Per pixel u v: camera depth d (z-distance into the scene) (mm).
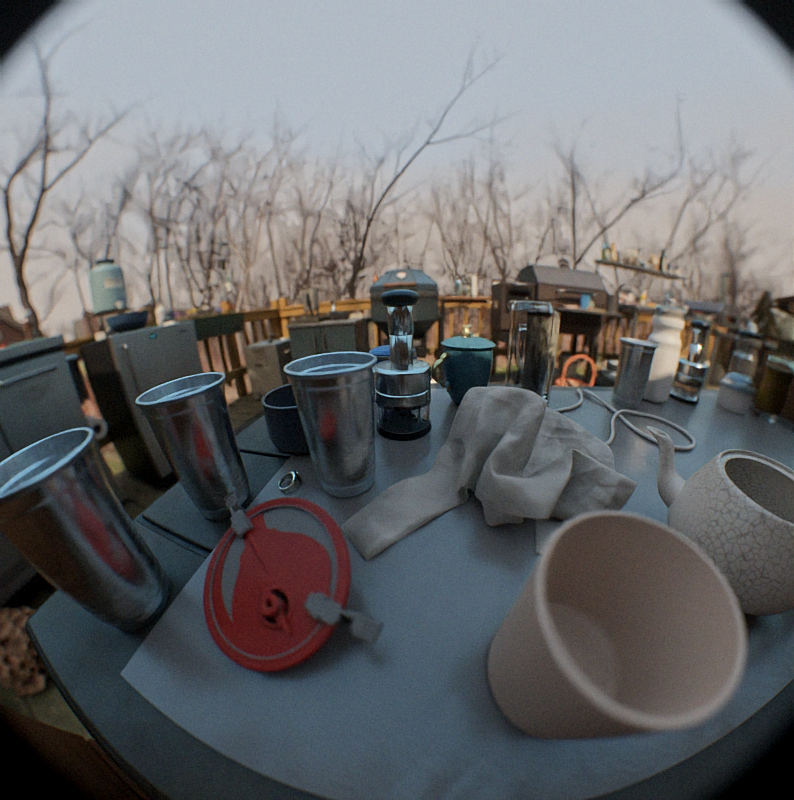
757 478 81
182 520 170
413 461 271
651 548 65
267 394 299
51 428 394
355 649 95
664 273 1545
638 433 273
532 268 1676
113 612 60
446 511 198
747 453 87
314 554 123
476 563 147
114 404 791
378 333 2264
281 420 259
